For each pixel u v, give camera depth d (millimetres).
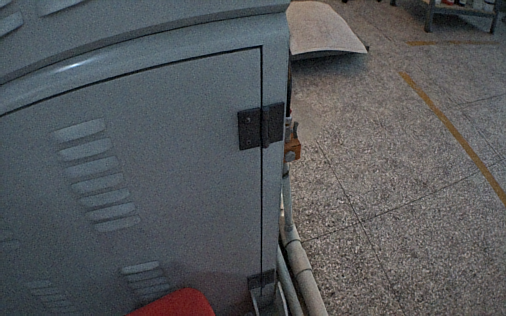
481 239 1016
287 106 640
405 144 1382
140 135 371
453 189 1194
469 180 1223
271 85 386
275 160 467
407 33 2223
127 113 348
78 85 306
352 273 982
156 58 321
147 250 509
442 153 1341
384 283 948
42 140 327
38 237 418
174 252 533
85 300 561
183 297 467
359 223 1111
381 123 1481
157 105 354
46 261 457
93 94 319
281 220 1064
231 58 347
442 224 1083
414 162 1306
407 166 1291
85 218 425
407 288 926
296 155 704
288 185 886
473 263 953
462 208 1125
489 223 1061
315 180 1251
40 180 359
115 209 428
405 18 2444
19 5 227
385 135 1423
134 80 326
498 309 809
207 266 588
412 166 1290
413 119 1505
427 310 864
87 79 306
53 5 241
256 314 678
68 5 247
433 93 1672
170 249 524
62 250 452
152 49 316
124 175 400
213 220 508
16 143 314
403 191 1201
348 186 1227
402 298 905
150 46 316
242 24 336
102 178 390
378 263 999
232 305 733
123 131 360
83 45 284
